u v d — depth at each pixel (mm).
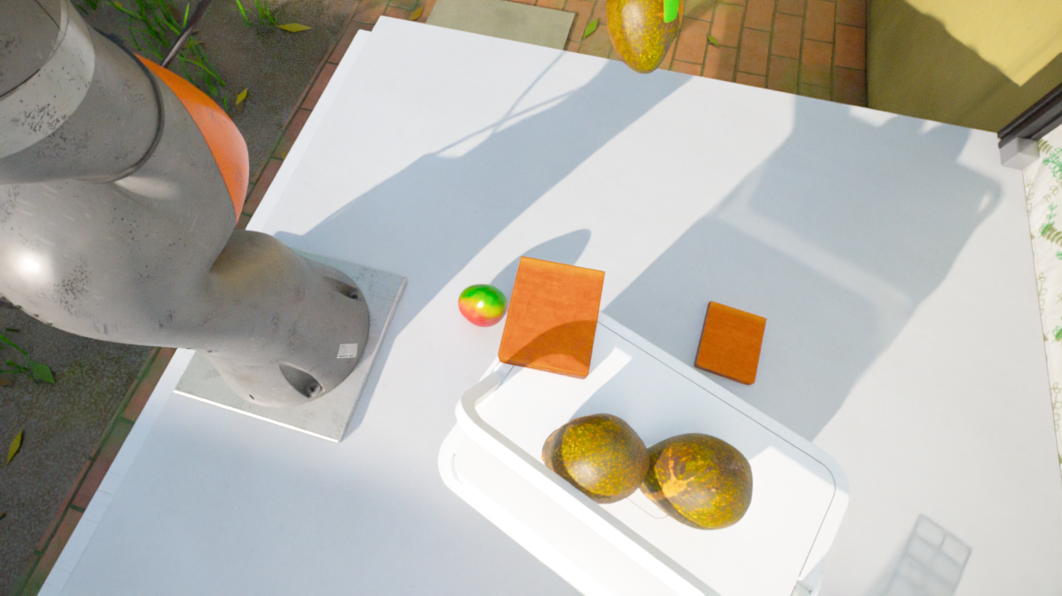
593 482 370
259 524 692
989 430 722
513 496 439
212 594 660
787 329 788
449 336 794
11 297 394
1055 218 807
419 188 905
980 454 710
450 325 801
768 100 970
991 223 855
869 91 1899
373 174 919
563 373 471
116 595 662
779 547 419
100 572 672
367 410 751
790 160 914
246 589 661
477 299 731
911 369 759
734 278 824
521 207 885
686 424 460
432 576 663
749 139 934
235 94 1956
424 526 687
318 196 903
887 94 1760
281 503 702
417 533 684
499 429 462
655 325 795
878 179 894
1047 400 737
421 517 692
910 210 868
